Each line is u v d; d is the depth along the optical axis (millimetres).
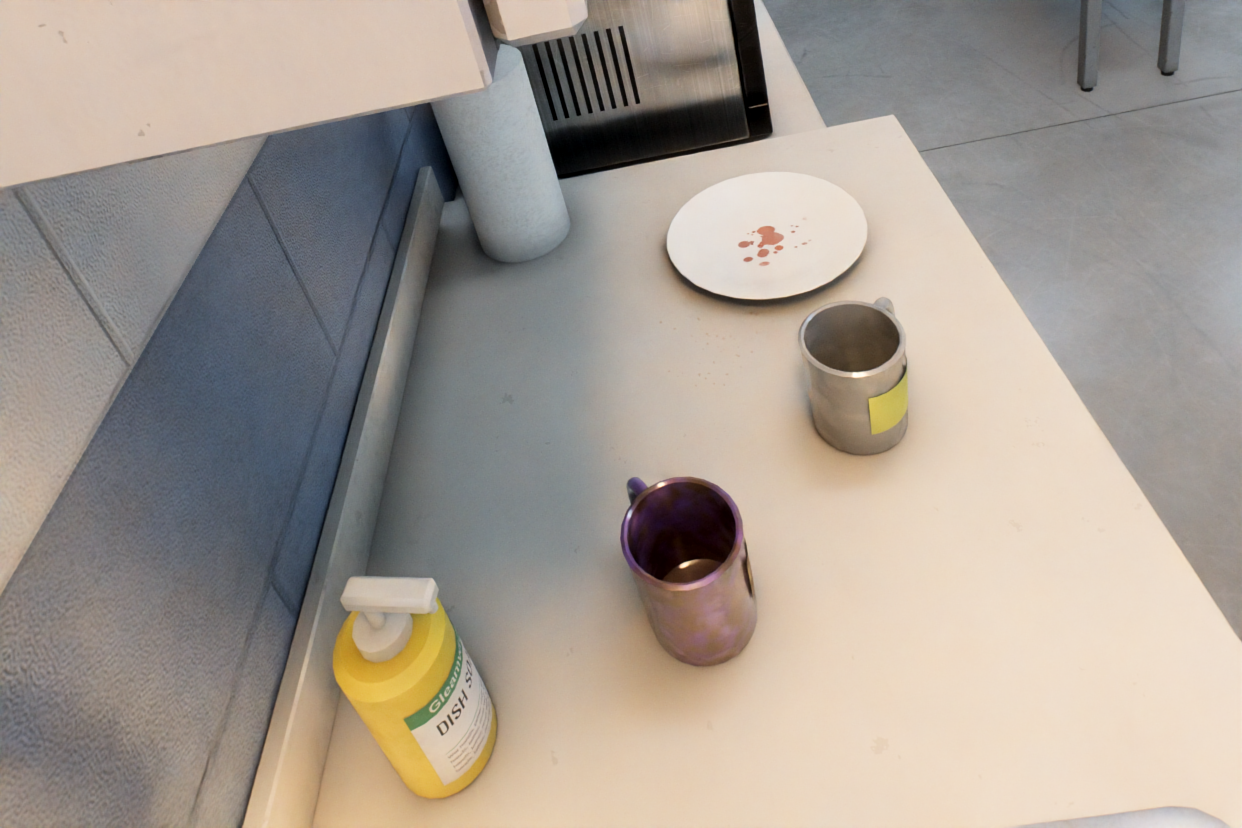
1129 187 2179
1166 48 2500
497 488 740
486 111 910
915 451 683
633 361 832
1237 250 1929
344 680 502
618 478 722
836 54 3093
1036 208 2188
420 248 1007
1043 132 2447
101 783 415
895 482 664
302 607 617
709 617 551
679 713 559
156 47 158
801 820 497
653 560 617
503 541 695
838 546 631
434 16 156
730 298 876
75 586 425
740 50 1122
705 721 551
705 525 617
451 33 158
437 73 162
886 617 581
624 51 1121
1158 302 1856
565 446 763
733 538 597
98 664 429
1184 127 2330
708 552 632
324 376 739
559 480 733
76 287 469
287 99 164
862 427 672
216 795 494
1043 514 618
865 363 734
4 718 371
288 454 653
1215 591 1356
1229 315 1788
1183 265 1927
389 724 502
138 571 470
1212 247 1953
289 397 673
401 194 1040
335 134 876
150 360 517
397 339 874
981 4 3173
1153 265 1946
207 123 166
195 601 512
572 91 1147
